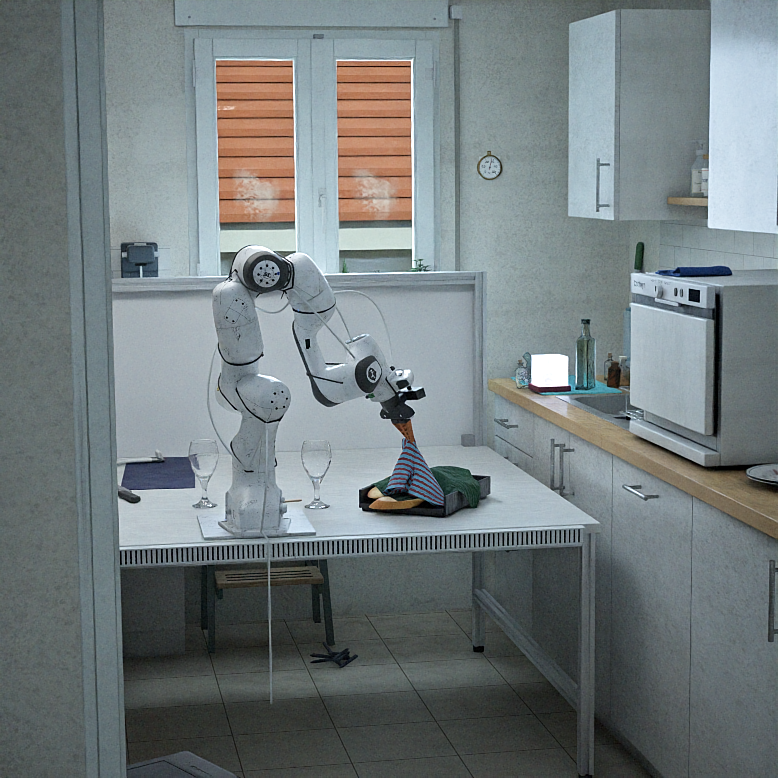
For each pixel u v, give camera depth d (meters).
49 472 1.949
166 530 4.314
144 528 4.341
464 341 5.572
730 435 3.968
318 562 6.115
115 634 1.981
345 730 4.891
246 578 5.687
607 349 6.217
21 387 1.931
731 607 3.725
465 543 4.273
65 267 1.924
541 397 5.295
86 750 1.986
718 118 4.396
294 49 5.823
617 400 5.290
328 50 5.845
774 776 3.521
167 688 5.305
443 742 4.781
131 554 4.124
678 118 5.275
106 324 1.935
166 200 5.852
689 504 3.963
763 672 3.560
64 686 1.984
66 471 1.953
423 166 5.958
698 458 4.001
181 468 5.204
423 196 5.972
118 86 5.774
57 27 1.889
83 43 1.891
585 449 4.767
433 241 5.999
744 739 3.676
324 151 5.875
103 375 1.941
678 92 5.265
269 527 4.227
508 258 6.105
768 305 3.945
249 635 5.903
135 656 5.645
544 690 5.250
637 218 5.291
